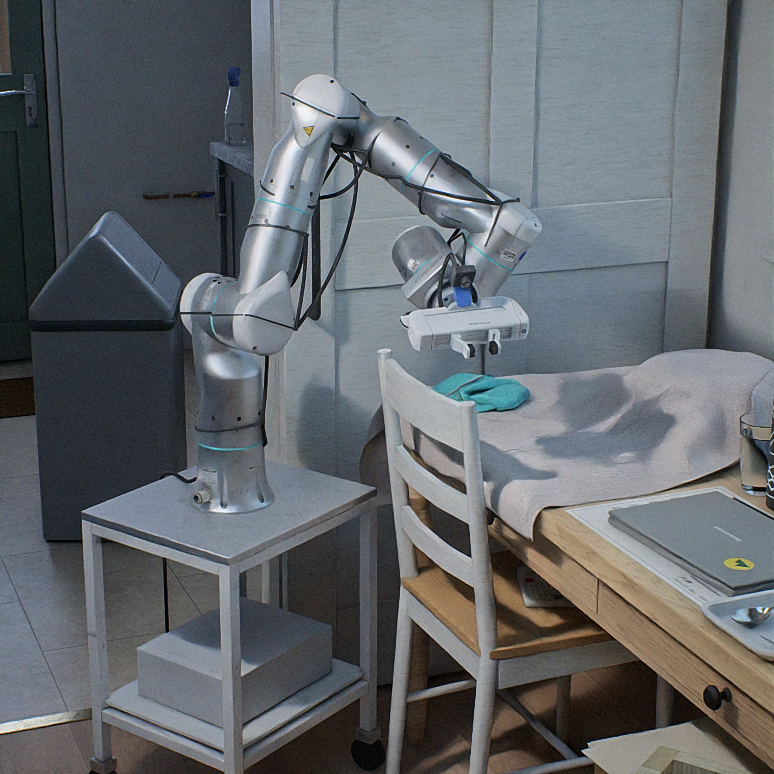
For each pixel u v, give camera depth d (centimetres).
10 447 516.4
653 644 239.9
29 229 595.3
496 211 281.7
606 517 258.8
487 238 282.2
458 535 359.3
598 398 309.1
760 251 347.5
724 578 230.5
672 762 163.6
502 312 270.8
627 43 341.3
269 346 287.5
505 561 316.4
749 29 348.7
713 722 290.3
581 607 260.9
